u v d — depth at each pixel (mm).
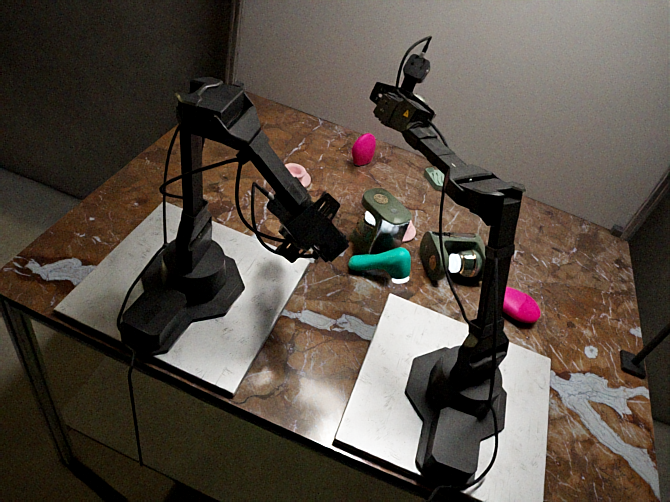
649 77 1313
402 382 1029
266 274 1161
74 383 1807
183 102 761
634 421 1092
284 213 937
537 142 1530
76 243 1130
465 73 1479
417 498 1528
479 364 919
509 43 1387
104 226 1184
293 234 874
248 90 1757
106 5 1773
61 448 1500
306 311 1129
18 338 1120
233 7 1557
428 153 940
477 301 1260
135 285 1064
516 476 930
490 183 863
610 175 1512
